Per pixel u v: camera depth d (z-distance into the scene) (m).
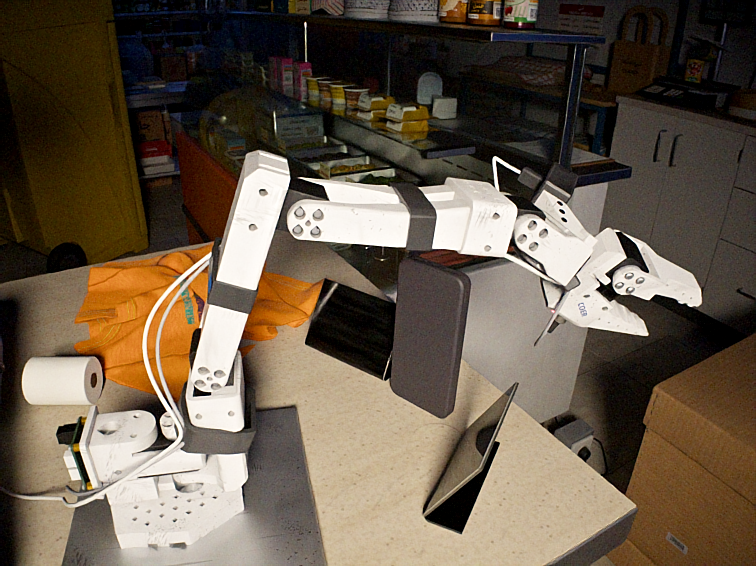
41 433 0.476
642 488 1.240
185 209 2.600
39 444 0.464
